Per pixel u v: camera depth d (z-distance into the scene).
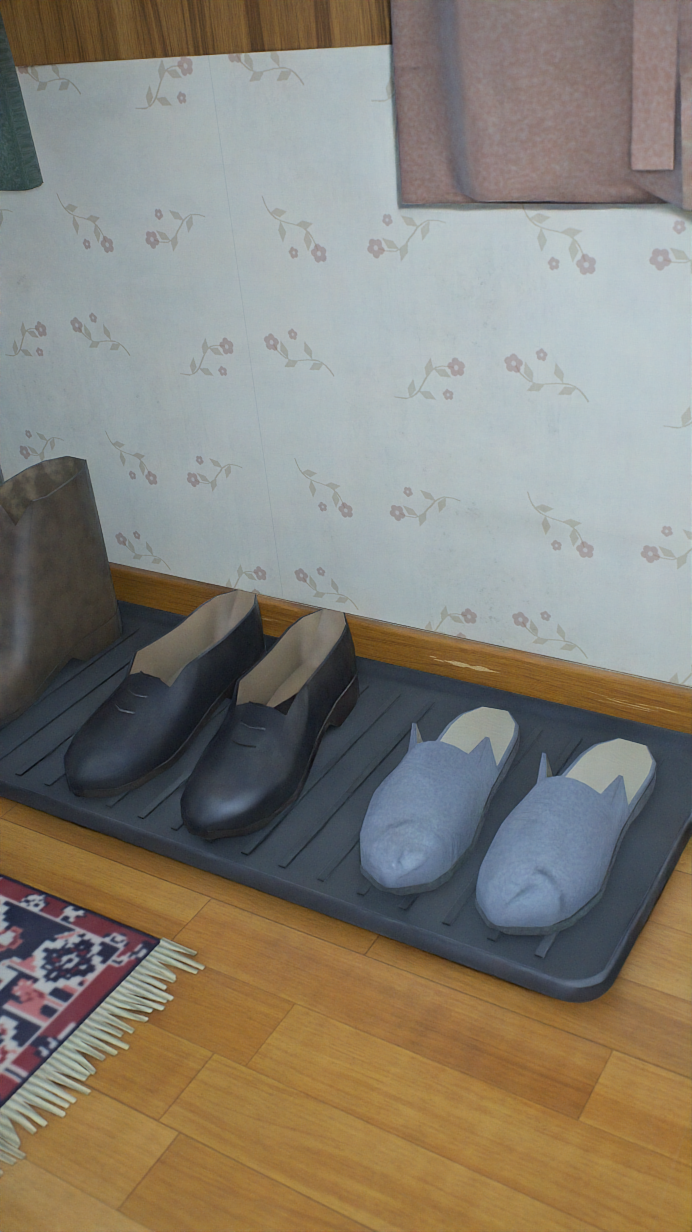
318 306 1.158
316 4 0.995
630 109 0.783
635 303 0.992
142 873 1.063
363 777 1.139
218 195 1.158
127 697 1.201
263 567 1.363
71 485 1.307
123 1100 0.852
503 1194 0.761
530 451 1.110
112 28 1.109
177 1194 0.783
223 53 1.062
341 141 1.063
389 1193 0.770
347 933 0.974
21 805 1.167
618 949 0.902
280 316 1.187
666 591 1.104
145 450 1.374
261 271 1.173
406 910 0.981
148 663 1.251
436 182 0.891
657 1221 0.736
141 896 1.037
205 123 1.127
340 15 0.988
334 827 1.083
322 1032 0.888
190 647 1.298
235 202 1.151
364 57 1.015
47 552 1.297
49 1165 0.812
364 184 1.071
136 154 1.186
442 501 1.189
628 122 0.791
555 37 0.772
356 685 1.253
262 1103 0.839
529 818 0.981
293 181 1.107
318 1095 0.840
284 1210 0.766
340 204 1.093
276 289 1.174
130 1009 0.926
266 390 1.240
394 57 0.859
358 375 1.171
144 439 1.367
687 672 1.134
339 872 1.030
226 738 1.132
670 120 0.715
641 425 1.040
